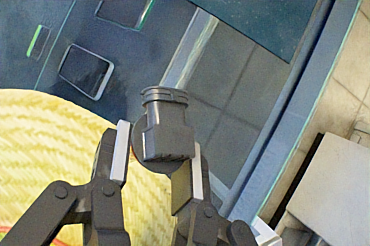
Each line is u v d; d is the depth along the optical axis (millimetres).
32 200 230
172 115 144
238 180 367
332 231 1286
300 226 1669
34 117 236
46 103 242
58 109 246
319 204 1411
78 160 249
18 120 231
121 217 116
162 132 137
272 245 612
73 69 612
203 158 165
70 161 246
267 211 1679
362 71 1665
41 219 100
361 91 1704
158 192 290
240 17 281
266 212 1678
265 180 360
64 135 245
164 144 136
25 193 228
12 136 228
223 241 136
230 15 277
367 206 1184
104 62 554
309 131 1627
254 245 135
